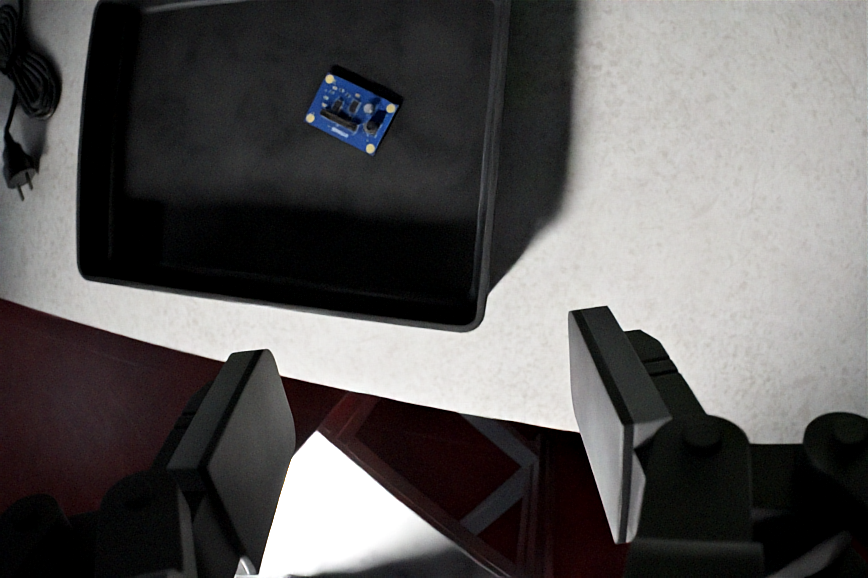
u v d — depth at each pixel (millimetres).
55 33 453
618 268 420
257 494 89
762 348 413
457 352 450
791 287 400
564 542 1291
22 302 518
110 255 479
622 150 403
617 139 402
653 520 54
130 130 456
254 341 476
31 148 481
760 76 374
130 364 1386
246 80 432
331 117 421
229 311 474
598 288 425
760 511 58
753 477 63
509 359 445
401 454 1306
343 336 462
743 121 383
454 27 401
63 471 1526
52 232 493
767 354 413
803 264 395
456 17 400
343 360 466
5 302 1440
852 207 379
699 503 55
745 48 372
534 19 394
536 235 424
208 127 444
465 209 426
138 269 470
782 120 378
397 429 1295
